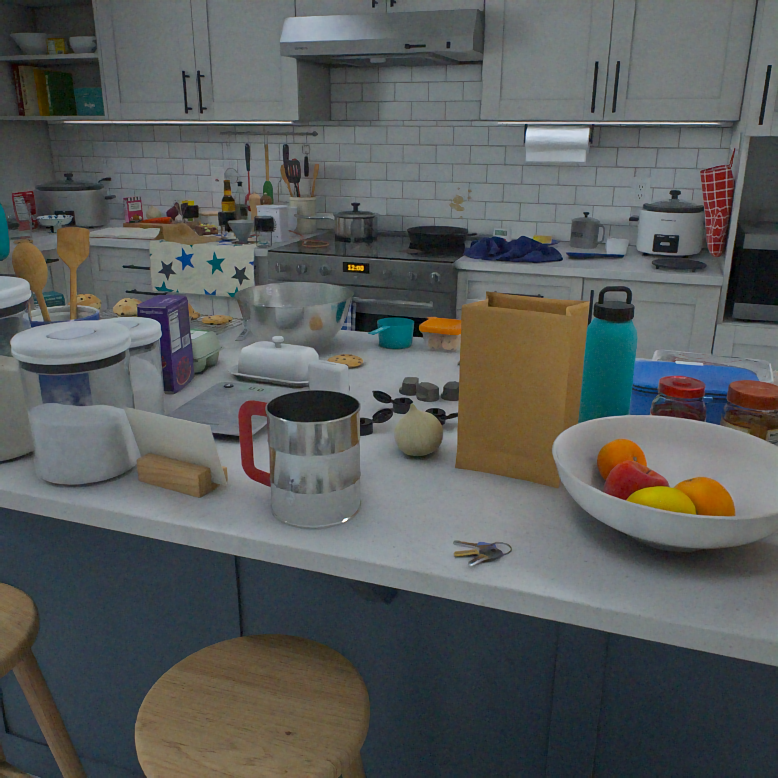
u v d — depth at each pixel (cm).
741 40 254.2
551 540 91.3
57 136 394.1
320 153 349.4
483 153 325.1
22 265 118.9
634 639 111.2
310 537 91.8
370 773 137.4
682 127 297.0
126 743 158.1
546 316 98.7
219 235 340.0
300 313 156.1
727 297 285.1
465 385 106.1
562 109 279.3
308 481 91.7
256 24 308.4
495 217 331.9
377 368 155.5
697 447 101.7
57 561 147.7
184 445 102.3
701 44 259.0
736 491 95.3
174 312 138.1
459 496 102.0
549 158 295.6
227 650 113.0
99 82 374.7
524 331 100.7
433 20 273.3
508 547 89.8
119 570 142.7
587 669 114.7
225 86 321.2
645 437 103.7
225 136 362.6
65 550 145.9
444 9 282.1
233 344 172.1
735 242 280.0
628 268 265.0
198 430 99.1
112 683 153.6
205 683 106.5
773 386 108.5
